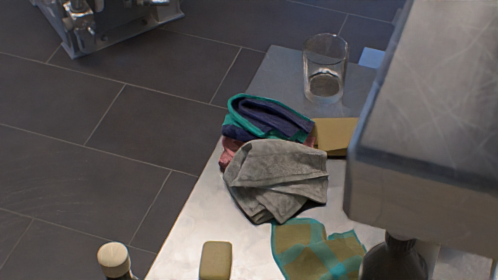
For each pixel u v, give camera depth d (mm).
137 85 2724
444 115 206
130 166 2497
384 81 214
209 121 2621
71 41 2762
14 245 2306
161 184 2452
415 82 214
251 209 1234
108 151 2535
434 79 215
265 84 1429
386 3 3012
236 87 2722
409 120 205
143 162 2507
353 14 2970
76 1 2586
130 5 2761
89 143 2556
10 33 2887
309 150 1263
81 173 2477
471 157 197
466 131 203
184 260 1191
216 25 2924
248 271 1180
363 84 1431
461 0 236
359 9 2988
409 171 197
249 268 1183
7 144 2550
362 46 2858
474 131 203
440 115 206
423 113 207
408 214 209
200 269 1159
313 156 1267
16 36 2877
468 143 200
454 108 208
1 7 2979
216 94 2700
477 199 196
